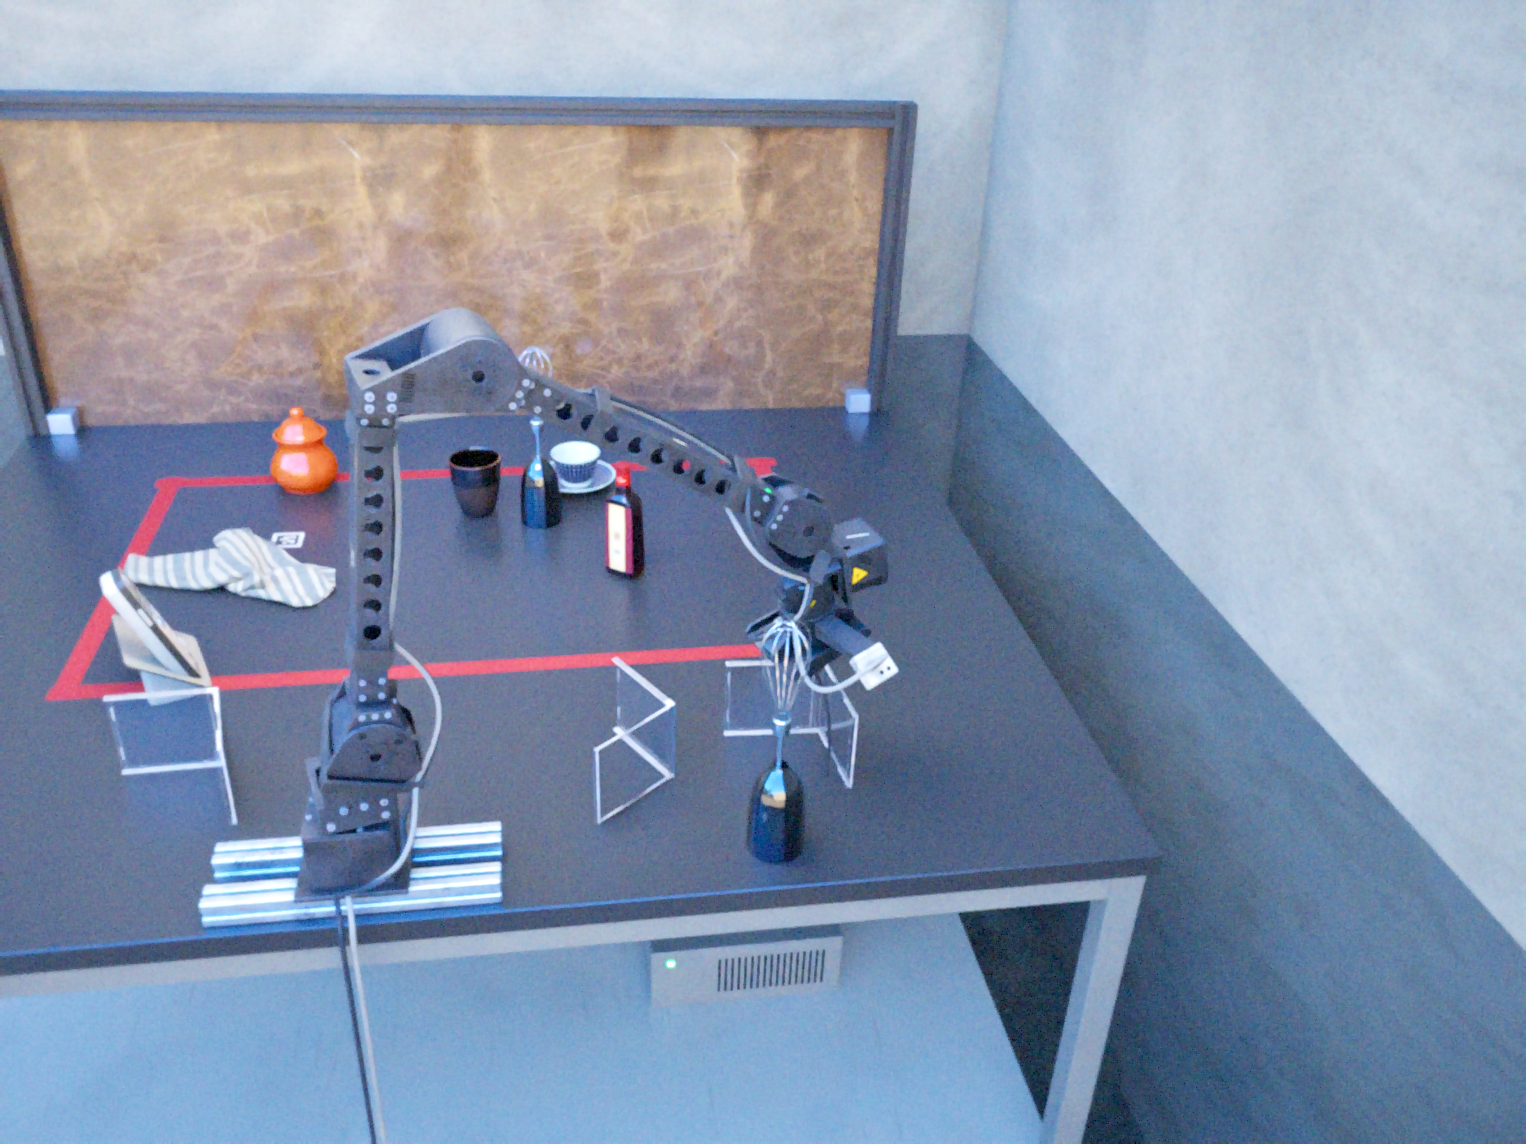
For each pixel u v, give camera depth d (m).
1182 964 1.966
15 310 2.194
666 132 2.261
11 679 1.674
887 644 1.829
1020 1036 2.295
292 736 1.596
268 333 2.320
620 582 1.947
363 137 2.186
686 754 1.597
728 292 2.420
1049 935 2.486
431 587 1.913
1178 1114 2.004
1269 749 1.700
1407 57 1.373
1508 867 1.289
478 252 2.310
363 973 2.058
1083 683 2.270
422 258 2.299
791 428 2.466
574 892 1.386
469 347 1.117
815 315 2.469
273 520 2.070
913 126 2.285
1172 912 1.989
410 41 2.303
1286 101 1.590
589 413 1.219
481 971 2.071
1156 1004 2.058
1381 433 1.446
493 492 2.089
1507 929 1.295
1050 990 2.389
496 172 2.248
